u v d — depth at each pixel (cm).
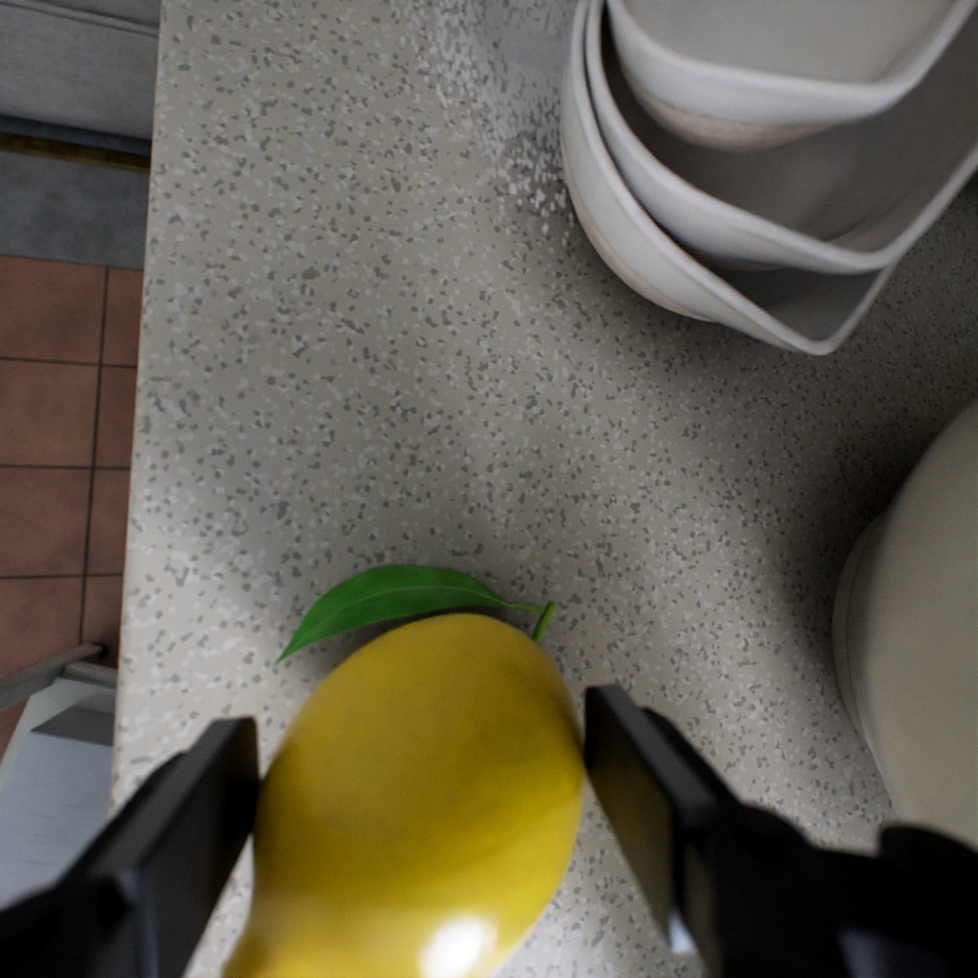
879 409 19.4
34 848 62.8
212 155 13.9
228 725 8.8
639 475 16.4
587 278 16.6
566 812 8.8
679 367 17.2
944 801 10.3
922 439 19.9
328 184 14.7
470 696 8.7
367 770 7.6
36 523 87.2
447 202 15.6
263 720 12.8
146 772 12.0
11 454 87.3
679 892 6.7
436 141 15.7
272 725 12.8
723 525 17.0
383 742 7.9
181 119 13.8
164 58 13.9
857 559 17.8
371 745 7.9
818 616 17.7
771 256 11.0
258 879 7.7
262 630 13.0
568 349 16.2
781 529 17.6
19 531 86.4
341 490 13.9
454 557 14.5
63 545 87.9
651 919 14.9
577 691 15.0
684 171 14.6
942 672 10.3
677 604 16.2
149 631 12.3
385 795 7.4
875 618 12.8
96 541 89.2
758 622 17.0
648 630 15.9
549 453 15.6
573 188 13.2
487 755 8.1
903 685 11.3
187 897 6.7
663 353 17.1
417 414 14.7
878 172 13.1
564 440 15.8
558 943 14.1
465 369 15.2
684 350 17.4
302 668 13.1
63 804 64.0
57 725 67.2
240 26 14.5
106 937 5.4
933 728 10.5
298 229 14.3
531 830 8.0
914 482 13.2
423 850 7.1
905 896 5.3
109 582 89.1
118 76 84.5
